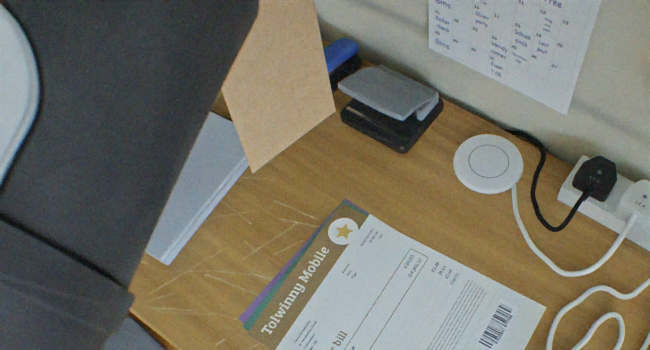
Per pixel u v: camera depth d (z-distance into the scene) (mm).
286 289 692
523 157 770
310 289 692
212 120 772
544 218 733
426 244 718
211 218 734
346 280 696
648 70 589
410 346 664
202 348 665
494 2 619
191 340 669
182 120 164
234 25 170
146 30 141
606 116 681
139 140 151
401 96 730
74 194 139
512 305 683
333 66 777
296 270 702
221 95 817
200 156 748
